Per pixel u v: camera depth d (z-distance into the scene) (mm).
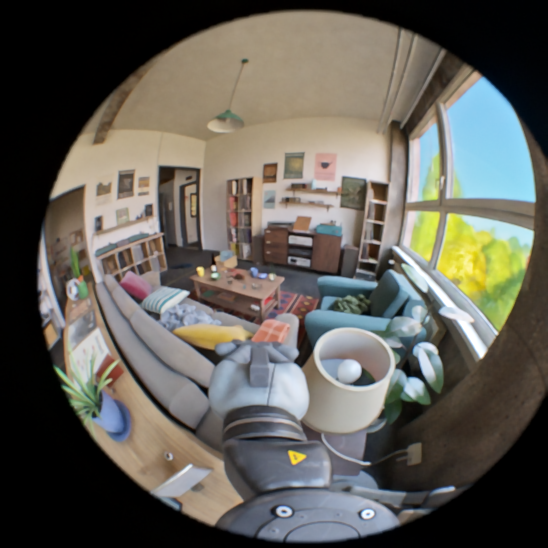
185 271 2854
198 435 305
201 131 2278
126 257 1824
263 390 100
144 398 219
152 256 2240
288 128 2465
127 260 1857
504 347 219
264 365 103
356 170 2545
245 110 1851
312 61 682
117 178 1154
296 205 3117
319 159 2629
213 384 105
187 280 2513
